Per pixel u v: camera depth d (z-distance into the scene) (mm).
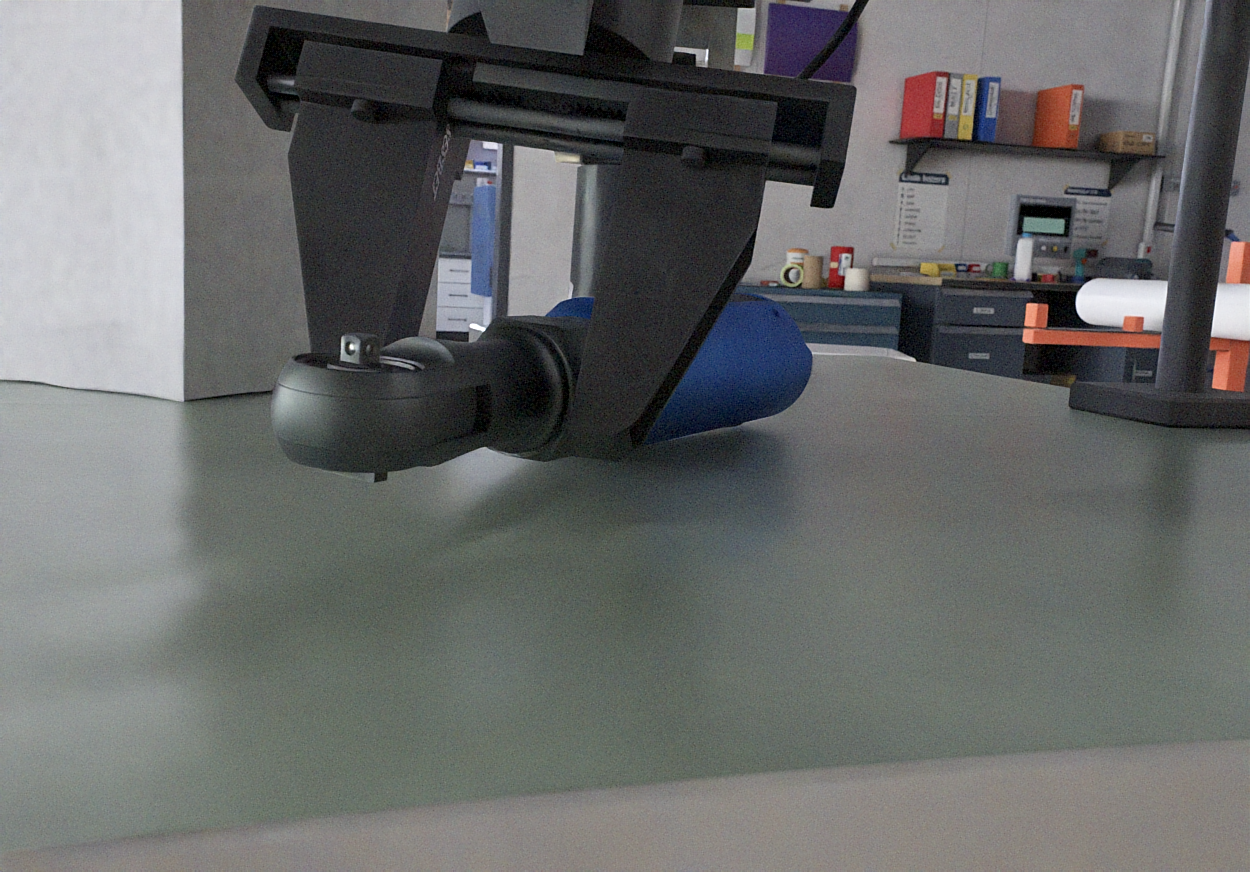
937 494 309
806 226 6349
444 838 123
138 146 400
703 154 284
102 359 414
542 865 126
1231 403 489
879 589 213
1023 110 6637
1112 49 6747
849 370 680
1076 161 6782
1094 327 6465
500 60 299
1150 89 6856
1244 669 181
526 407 289
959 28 6451
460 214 9707
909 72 6401
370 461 246
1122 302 2524
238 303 423
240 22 413
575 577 209
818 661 172
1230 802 154
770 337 389
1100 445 420
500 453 312
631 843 129
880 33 6320
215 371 415
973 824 143
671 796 130
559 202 5931
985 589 217
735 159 287
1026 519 283
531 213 5897
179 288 399
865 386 590
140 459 297
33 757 129
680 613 191
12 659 157
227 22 407
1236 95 494
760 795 133
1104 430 463
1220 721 159
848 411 480
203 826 115
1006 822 144
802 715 151
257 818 117
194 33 393
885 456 368
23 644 163
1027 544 256
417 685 154
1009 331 6005
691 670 165
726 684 160
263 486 273
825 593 208
